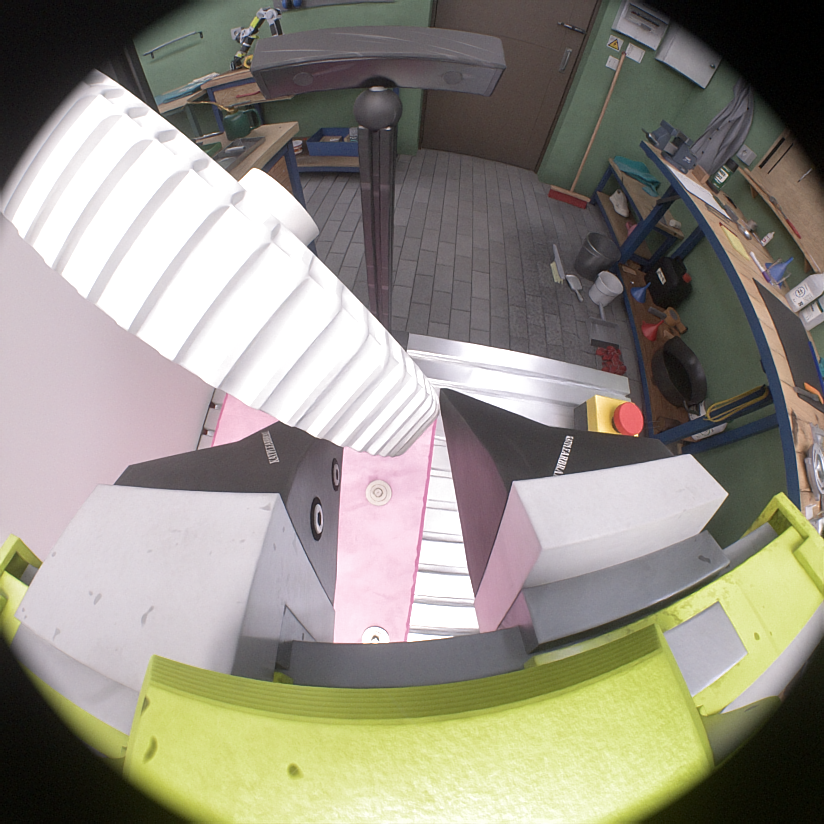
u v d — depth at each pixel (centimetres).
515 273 155.7
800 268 54.6
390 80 9.8
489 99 150.2
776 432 73.0
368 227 19.5
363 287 144.3
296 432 6.1
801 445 36.2
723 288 103.9
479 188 183.9
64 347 13.0
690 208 67.3
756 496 78.6
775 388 42.6
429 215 167.5
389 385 5.1
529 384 39.1
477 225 167.6
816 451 32.3
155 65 84.5
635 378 140.2
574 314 150.4
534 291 152.4
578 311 151.1
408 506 33.0
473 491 6.0
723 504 96.7
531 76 124.9
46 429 12.0
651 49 66.8
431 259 153.9
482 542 5.3
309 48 7.3
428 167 189.7
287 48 7.1
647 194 140.8
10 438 8.8
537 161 192.9
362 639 27.3
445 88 10.4
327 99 149.0
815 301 47.6
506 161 200.1
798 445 36.0
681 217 128.0
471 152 198.3
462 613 29.4
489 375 39.0
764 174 57.2
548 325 145.4
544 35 92.1
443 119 172.7
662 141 71.1
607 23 63.6
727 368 104.3
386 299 27.3
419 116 164.2
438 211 169.6
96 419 17.1
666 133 67.0
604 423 32.2
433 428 36.1
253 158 51.8
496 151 193.0
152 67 84.9
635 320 137.6
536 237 169.3
